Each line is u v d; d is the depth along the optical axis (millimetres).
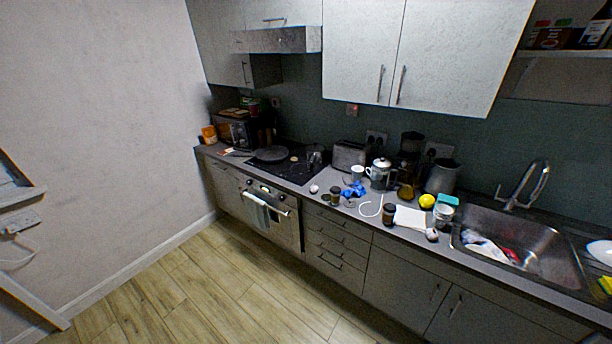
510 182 1146
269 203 1559
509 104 1012
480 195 1232
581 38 736
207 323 1486
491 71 774
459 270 923
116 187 1549
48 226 1320
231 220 2358
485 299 911
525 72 902
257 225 1694
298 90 1705
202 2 1472
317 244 1431
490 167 1169
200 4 1492
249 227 2247
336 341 1378
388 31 906
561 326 777
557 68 884
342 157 1437
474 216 1187
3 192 1190
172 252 2009
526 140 1033
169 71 1619
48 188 1275
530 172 993
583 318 688
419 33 848
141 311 1565
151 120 1611
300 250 1598
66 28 1165
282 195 1407
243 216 2054
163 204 1860
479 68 789
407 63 917
